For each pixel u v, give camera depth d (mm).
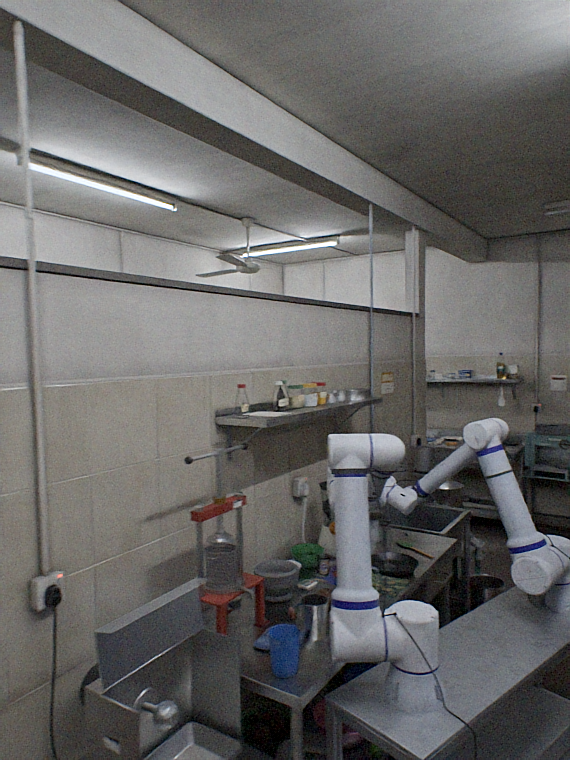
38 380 1650
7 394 1594
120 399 1932
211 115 2244
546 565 2322
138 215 4679
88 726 1515
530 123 2930
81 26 1737
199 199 4221
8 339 1600
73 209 4462
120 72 1876
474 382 6174
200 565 1996
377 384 3762
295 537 2914
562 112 2806
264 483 2668
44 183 3785
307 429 2998
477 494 6232
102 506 1877
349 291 6934
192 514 1987
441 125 2922
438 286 6332
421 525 3788
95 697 1492
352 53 2202
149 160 3361
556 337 5715
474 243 5588
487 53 2230
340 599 1849
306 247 5798
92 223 4867
